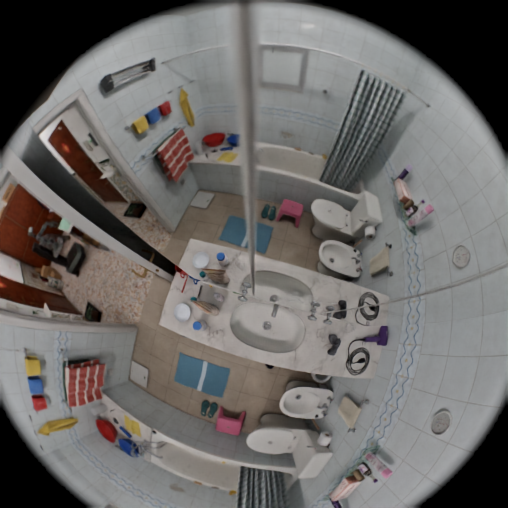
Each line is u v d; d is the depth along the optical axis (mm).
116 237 988
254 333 1049
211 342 889
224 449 983
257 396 1501
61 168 194
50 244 1163
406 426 316
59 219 1357
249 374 1573
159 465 724
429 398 292
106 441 619
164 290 1818
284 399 1162
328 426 957
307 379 1543
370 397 725
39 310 770
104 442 584
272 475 731
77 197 413
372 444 433
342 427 794
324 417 1096
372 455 329
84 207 521
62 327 607
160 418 1119
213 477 810
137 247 1106
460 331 273
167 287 1828
